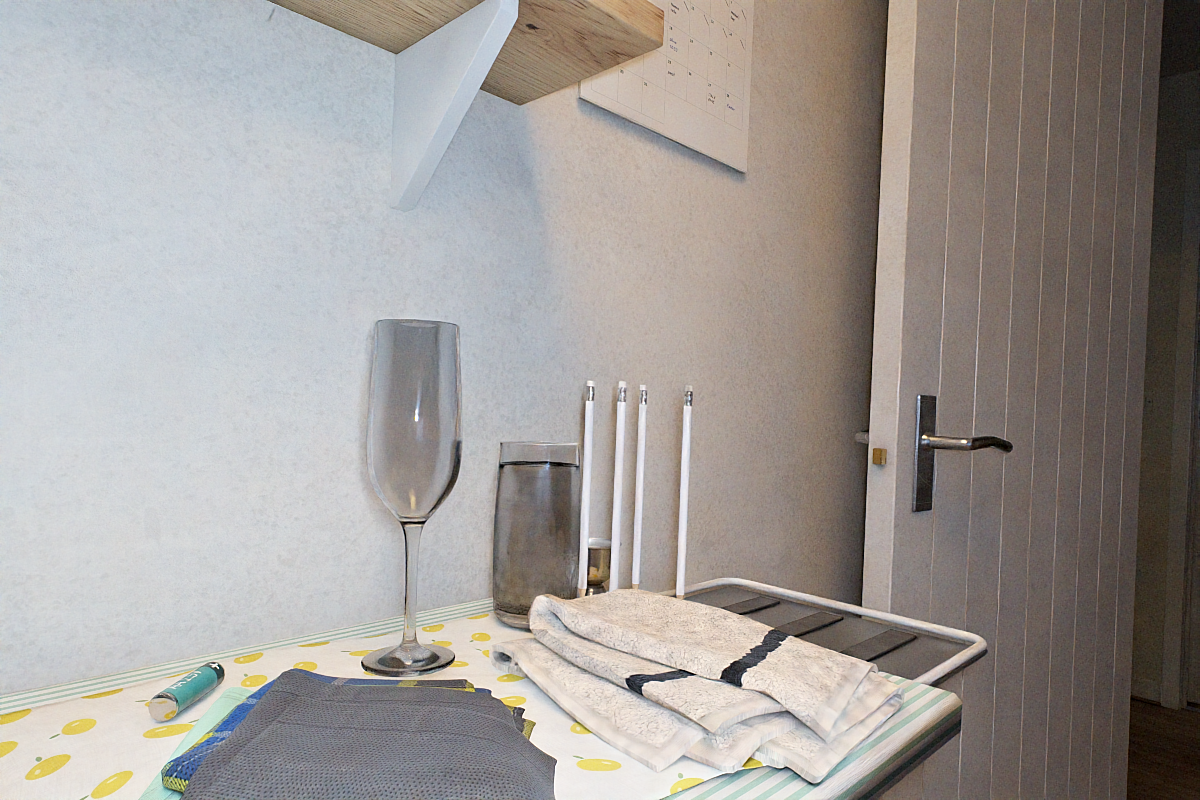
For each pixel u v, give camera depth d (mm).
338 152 568
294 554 554
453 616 570
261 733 309
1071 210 1195
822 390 1133
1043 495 1163
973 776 1046
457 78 533
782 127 1024
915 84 899
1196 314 2719
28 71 433
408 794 274
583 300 761
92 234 457
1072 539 1239
